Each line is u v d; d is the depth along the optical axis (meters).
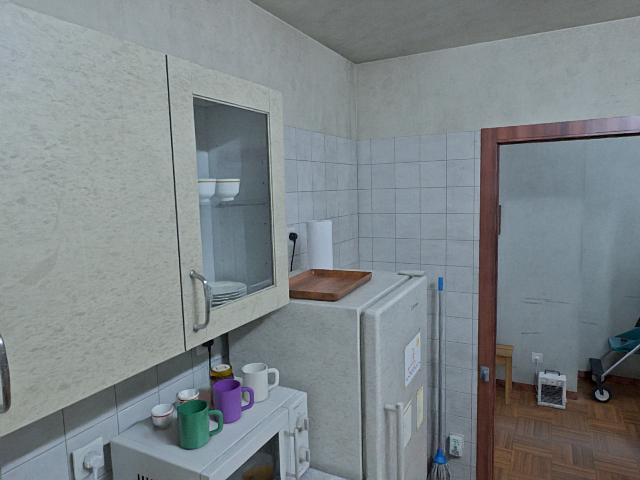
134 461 1.127
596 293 3.949
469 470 2.615
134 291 0.882
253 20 1.750
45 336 0.728
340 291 1.429
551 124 2.210
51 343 0.737
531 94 2.241
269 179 1.307
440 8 1.851
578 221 3.519
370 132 2.662
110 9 1.188
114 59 0.827
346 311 1.352
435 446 2.698
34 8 1.015
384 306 1.370
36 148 0.707
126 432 1.198
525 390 3.845
